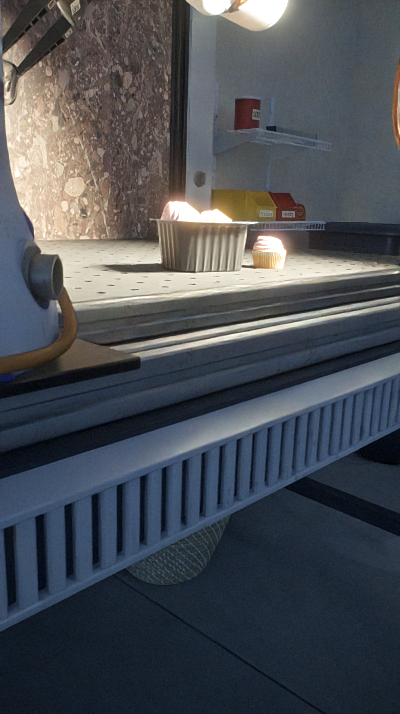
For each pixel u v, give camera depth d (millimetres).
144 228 1933
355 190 3370
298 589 1620
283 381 374
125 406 295
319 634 1450
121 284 800
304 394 359
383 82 3167
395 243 2631
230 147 2487
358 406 382
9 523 209
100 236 1816
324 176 3249
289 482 338
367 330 470
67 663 1333
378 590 1627
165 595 1576
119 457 261
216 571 1687
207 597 1574
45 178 1648
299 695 1268
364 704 1248
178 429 296
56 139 1649
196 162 2256
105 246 1499
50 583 230
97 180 1770
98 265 1035
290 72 2861
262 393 354
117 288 761
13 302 237
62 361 263
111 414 290
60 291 266
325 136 3184
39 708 1212
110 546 248
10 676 1291
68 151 1683
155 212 1953
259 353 375
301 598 1582
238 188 2737
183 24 1837
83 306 439
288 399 348
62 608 1512
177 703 1235
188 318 512
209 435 289
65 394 268
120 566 253
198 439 284
